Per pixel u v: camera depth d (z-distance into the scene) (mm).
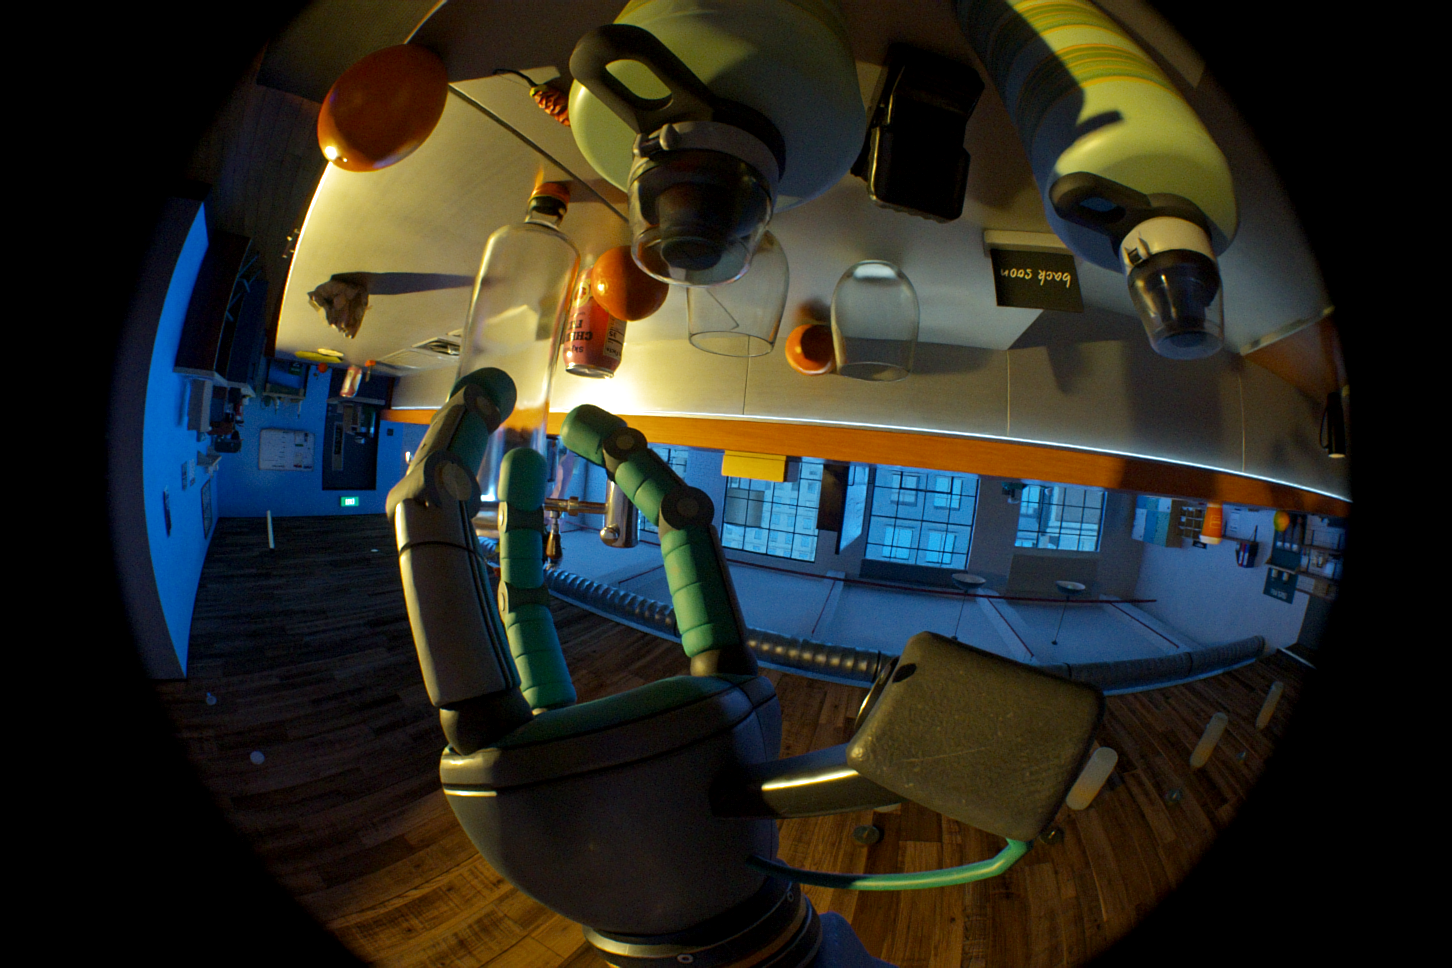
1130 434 359
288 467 2802
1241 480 216
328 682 1008
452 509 65
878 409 519
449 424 79
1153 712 983
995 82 62
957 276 299
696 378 628
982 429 461
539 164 198
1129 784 589
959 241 243
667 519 117
